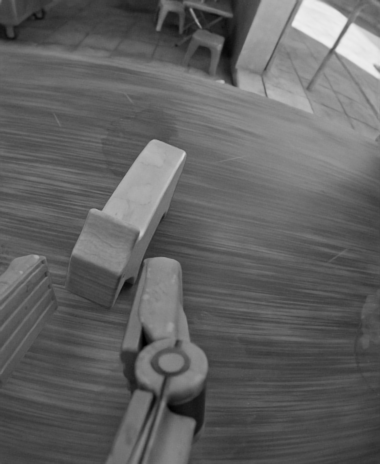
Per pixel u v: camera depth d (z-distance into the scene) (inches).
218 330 7.44
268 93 71.20
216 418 6.21
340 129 15.31
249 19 67.67
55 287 6.92
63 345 6.25
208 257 8.53
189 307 7.59
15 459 4.58
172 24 93.14
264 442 6.09
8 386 5.37
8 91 10.25
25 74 11.09
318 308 8.55
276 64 85.44
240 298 8.09
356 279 9.59
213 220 9.28
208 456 5.67
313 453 6.12
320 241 10.05
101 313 6.91
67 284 4.71
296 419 6.56
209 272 8.28
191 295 7.78
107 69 12.55
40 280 3.66
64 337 6.35
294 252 9.46
